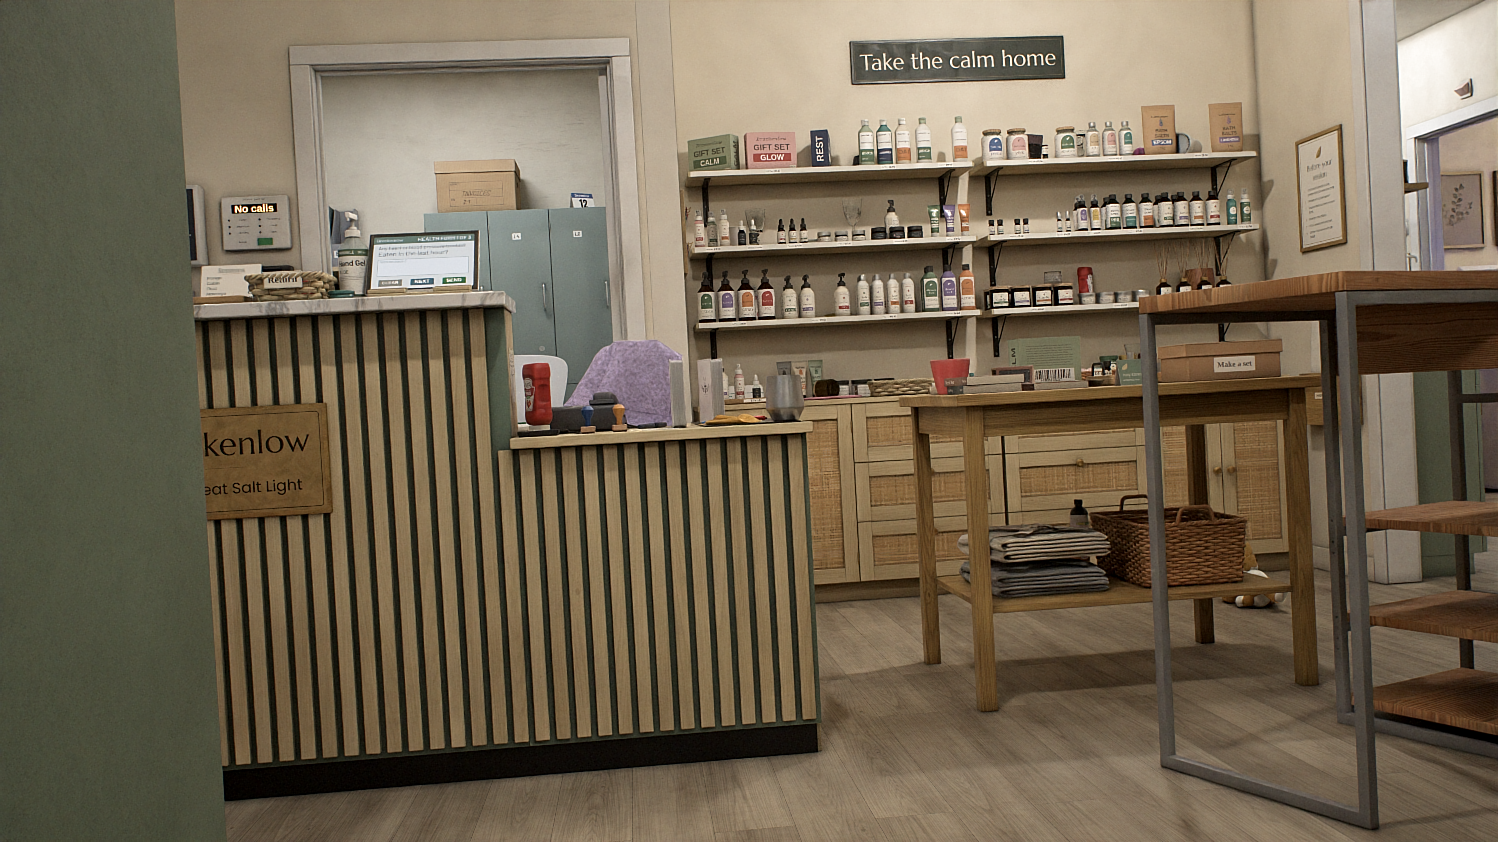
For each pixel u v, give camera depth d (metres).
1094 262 5.528
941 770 2.769
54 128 0.788
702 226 5.151
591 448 2.871
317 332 2.825
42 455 0.747
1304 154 5.215
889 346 5.442
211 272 2.922
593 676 2.895
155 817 0.886
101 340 0.840
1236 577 3.450
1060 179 5.508
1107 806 2.476
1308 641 3.329
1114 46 5.525
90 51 0.848
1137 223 5.545
